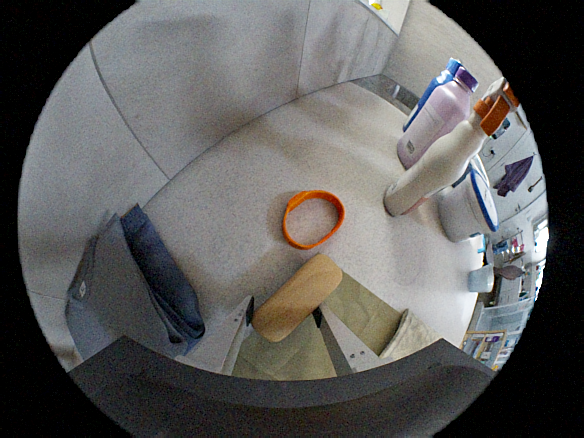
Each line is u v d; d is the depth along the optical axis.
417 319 0.136
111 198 0.124
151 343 0.072
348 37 0.194
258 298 0.157
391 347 0.123
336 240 0.185
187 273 0.159
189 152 0.197
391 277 0.171
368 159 0.238
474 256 0.187
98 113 0.054
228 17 0.067
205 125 0.186
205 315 0.145
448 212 0.187
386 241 0.188
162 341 0.075
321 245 0.182
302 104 0.286
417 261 0.180
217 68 0.127
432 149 0.113
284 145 0.234
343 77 0.345
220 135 0.222
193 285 0.155
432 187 0.125
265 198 0.198
